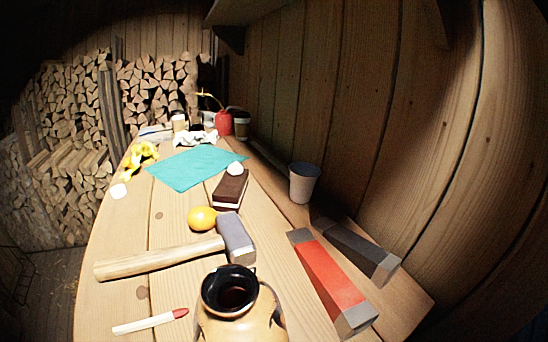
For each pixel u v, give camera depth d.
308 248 0.301
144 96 1.107
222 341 0.119
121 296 0.203
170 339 0.171
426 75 0.187
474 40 0.095
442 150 0.196
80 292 0.183
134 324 0.167
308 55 0.408
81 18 0.673
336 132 0.393
